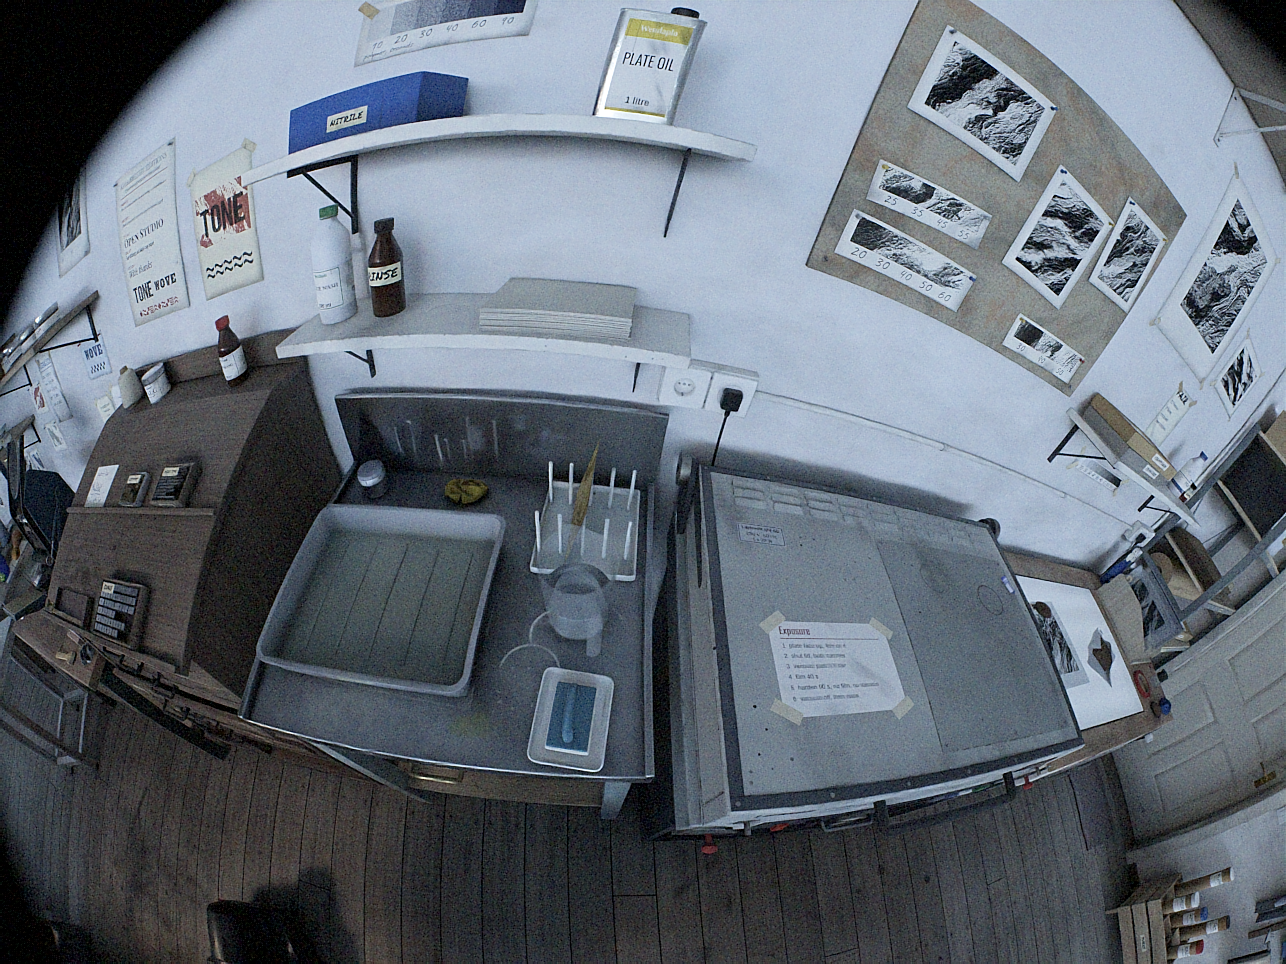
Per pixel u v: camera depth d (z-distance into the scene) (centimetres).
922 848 148.1
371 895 86.6
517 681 61.0
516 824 118.7
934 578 81.6
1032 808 170.3
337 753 62.2
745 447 92.0
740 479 82.0
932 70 28.0
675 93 29.0
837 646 65.0
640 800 127.8
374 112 18.1
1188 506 108.7
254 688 42.5
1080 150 32.3
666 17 19.4
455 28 16.4
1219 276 41.0
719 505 76.0
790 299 65.2
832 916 125.6
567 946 100.2
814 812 56.0
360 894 85.0
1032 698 70.5
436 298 52.4
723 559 68.9
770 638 62.5
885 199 48.3
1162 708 104.7
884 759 55.8
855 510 86.2
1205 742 140.9
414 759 49.2
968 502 110.9
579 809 128.1
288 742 66.6
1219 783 124.2
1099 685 100.5
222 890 56.5
